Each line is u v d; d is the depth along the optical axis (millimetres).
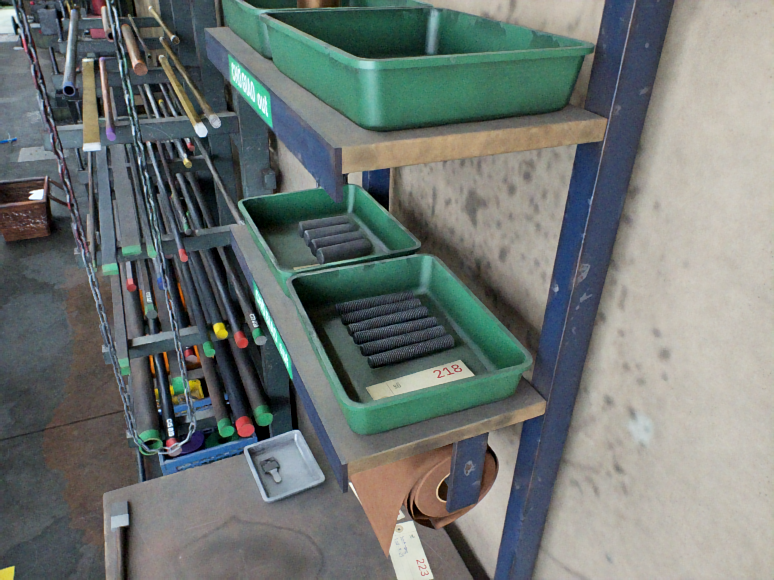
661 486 463
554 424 508
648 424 463
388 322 556
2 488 1911
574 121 359
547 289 550
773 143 331
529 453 530
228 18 593
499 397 478
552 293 454
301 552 799
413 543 813
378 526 556
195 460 1880
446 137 327
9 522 1805
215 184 1990
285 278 586
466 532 832
